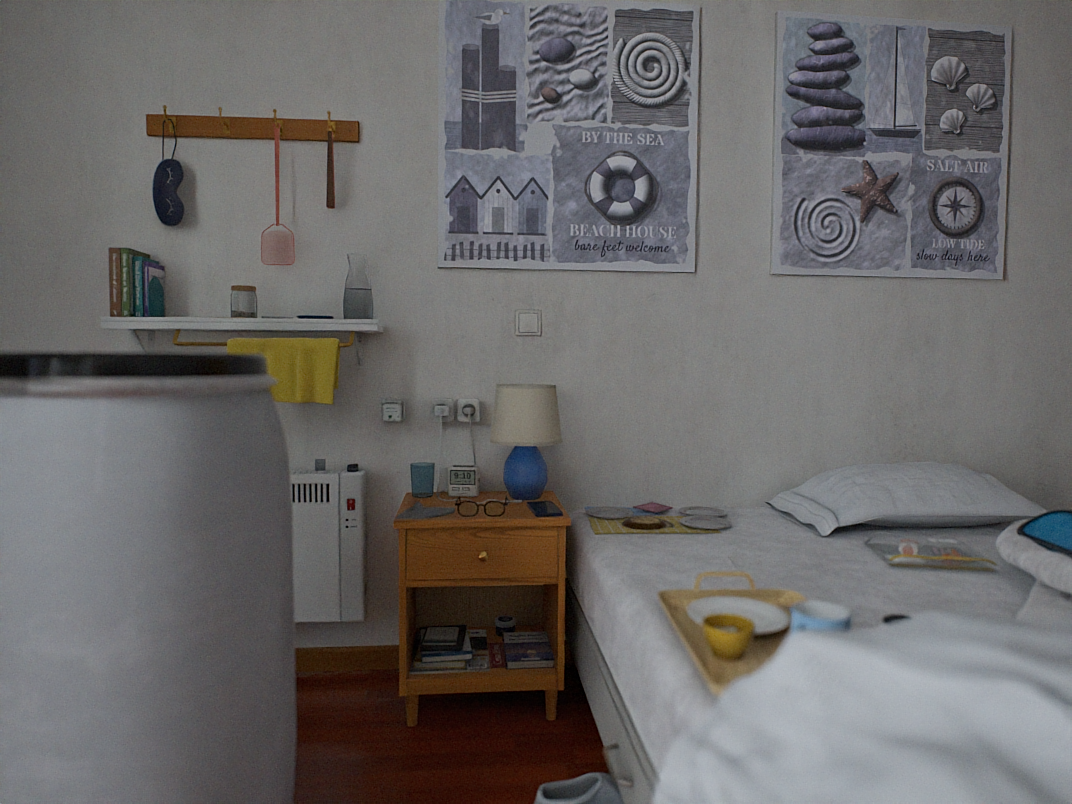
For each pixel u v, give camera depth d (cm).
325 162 206.1
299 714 186.8
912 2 220.9
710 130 216.8
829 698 68.8
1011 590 140.2
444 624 214.7
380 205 208.3
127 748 93.7
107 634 92.2
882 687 66.8
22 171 198.0
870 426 227.3
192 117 200.3
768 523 197.6
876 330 225.7
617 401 218.6
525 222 210.8
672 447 221.2
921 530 190.3
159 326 189.8
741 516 205.8
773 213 218.2
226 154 203.3
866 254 221.9
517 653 191.1
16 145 197.5
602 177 212.3
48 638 90.4
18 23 195.7
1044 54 226.3
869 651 69.0
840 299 223.9
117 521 92.2
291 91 204.1
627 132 212.3
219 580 100.9
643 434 220.0
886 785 54.7
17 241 198.9
